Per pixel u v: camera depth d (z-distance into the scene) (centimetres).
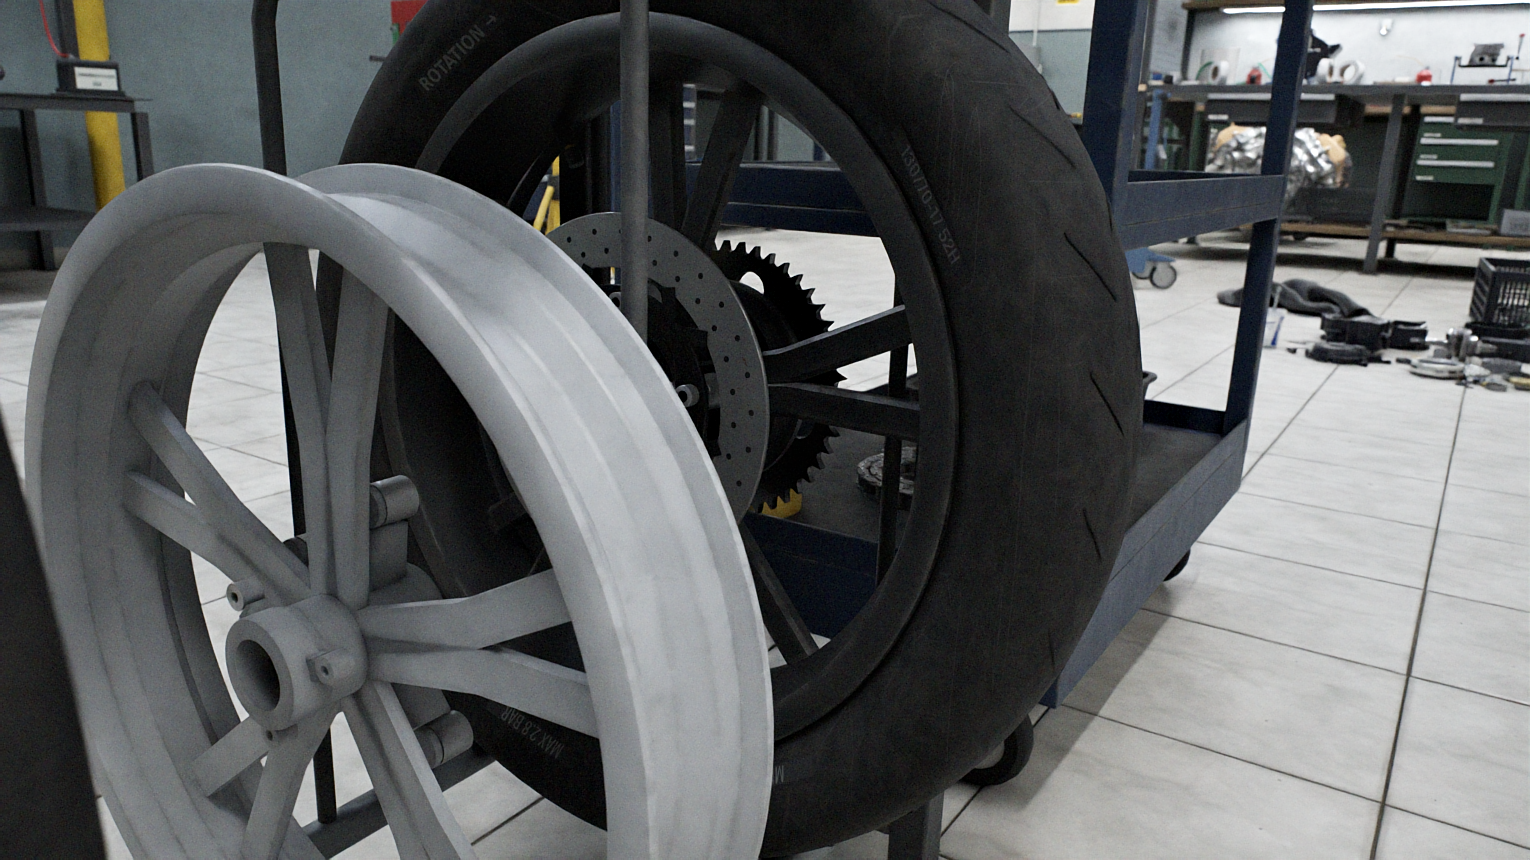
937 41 52.2
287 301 50.2
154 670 65.3
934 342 55.3
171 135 444.1
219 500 57.0
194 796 64.2
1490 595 143.9
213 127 457.8
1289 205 690.9
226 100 460.5
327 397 50.7
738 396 62.6
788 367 65.6
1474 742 107.3
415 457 80.6
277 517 158.5
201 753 65.7
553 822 90.3
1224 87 553.2
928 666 56.8
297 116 488.5
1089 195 54.2
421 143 74.6
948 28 52.8
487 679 47.5
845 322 347.0
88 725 63.1
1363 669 121.9
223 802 65.0
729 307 62.1
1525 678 121.0
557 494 37.4
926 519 57.0
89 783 17.5
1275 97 129.1
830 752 61.6
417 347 80.5
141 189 48.4
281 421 209.9
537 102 71.3
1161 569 109.1
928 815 77.8
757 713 44.4
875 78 53.6
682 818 44.8
